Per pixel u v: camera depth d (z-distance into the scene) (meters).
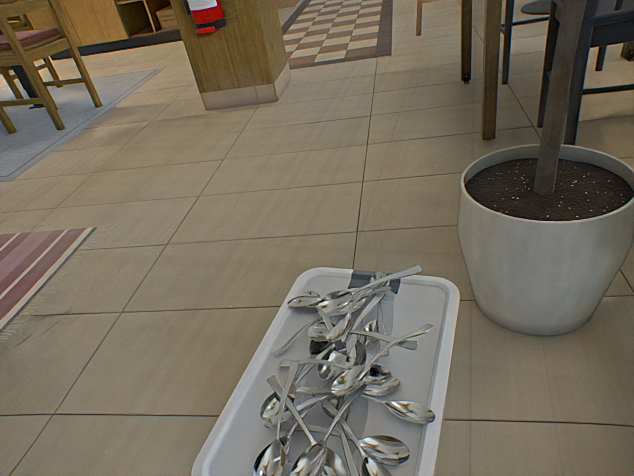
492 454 0.786
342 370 0.694
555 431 0.800
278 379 0.695
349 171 1.718
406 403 0.610
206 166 1.983
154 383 1.042
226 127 2.338
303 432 0.620
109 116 2.848
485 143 1.711
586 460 0.756
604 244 0.797
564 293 0.856
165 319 1.213
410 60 2.729
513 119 1.835
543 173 0.877
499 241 0.845
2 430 1.012
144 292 1.323
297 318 0.792
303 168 1.806
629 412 0.808
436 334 0.711
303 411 0.618
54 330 1.255
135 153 2.250
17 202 2.005
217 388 0.999
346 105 2.299
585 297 0.873
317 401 0.619
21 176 2.256
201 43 2.397
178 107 2.759
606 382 0.858
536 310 0.904
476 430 0.824
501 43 2.691
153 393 1.019
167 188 1.868
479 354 0.954
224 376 1.023
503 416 0.837
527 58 2.399
